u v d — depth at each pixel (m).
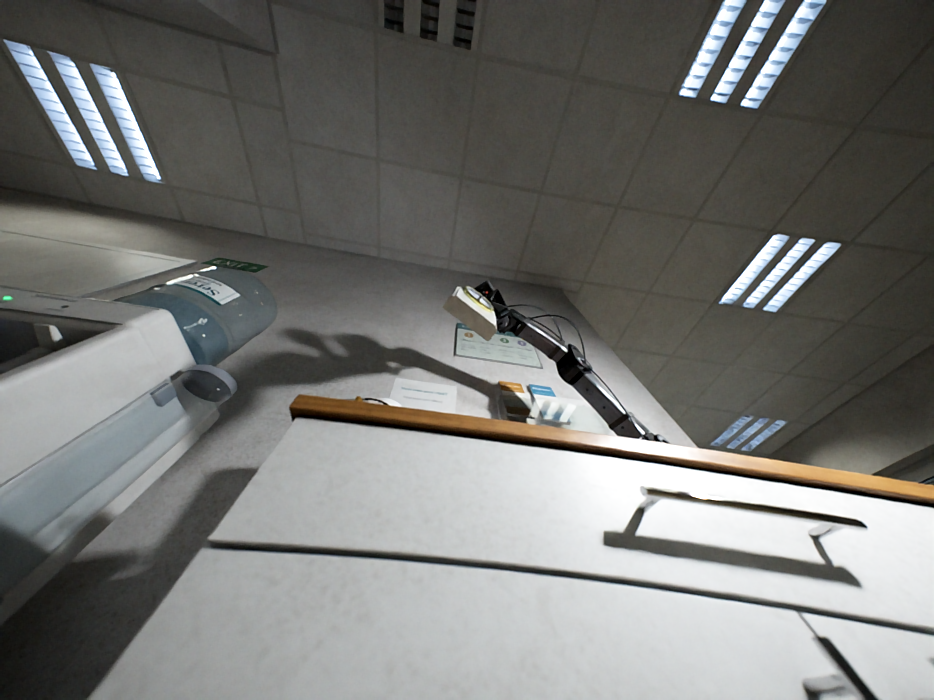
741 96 1.633
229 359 0.958
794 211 1.948
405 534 0.265
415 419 0.369
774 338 2.502
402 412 0.376
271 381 0.902
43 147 1.871
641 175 1.838
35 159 1.906
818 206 1.931
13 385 0.349
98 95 1.716
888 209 1.941
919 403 2.520
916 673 0.256
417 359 1.133
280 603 0.216
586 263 2.163
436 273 2.123
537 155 1.787
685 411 3.035
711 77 1.590
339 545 0.250
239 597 0.216
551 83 1.605
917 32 1.517
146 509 0.571
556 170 1.829
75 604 0.461
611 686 0.210
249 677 0.188
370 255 2.165
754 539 0.325
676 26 1.490
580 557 0.275
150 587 0.483
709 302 2.320
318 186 1.918
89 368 0.411
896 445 2.596
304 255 1.958
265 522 0.257
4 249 1.315
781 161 1.796
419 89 1.631
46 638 0.433
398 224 2.037
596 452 0.391
